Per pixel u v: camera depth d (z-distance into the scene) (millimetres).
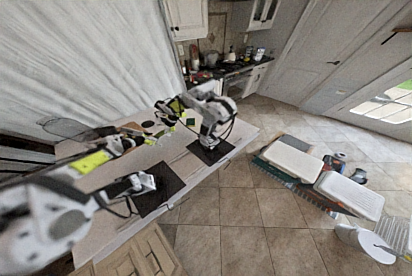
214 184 1285
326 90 1776
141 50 630
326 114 2041
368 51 1291
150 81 791
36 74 469
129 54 608
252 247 931
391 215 988
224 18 1399
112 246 377
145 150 643
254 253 908
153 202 426
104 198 214
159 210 444
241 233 992
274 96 2466
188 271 852
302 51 1652
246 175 1347
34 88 493
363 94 1565
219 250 924
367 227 1000
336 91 1708
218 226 1029
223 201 1166
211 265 870
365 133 1759
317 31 1427
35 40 412
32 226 122
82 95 615
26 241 114
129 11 499
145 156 615
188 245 949
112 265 523
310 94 1974
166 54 722
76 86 575
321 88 1807
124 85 704
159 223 1054
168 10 833
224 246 939
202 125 342
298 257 887
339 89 1673
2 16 350
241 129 741
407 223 944
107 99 699
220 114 240
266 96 2612
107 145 299
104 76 612
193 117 841
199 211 1111
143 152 634
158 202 425
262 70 2030
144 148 653
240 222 1045
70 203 158
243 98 2575
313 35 1472
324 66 1615
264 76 2290
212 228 1020
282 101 2428
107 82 642
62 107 601
